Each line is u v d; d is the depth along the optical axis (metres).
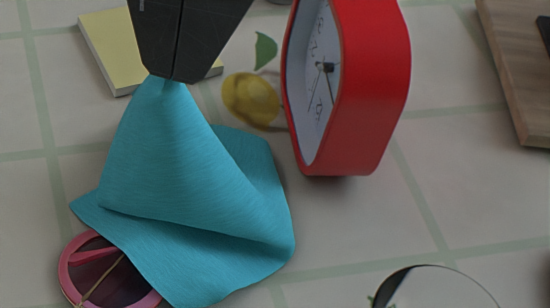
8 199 0.506
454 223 0.495
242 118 0.544
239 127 0.539
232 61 0.574
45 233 0.491
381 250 0.484
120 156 0.469
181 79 0.412
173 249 0.465
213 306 0.463
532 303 0.462
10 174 0.517
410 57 0.428
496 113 0.548
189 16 0.390
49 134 0.535
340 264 0.478
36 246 0.486
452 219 0.497
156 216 0.460
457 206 0.502
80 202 0.503
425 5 0.613
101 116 0.544
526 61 0.554
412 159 0.524
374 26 0.432
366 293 0.467
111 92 0.557
